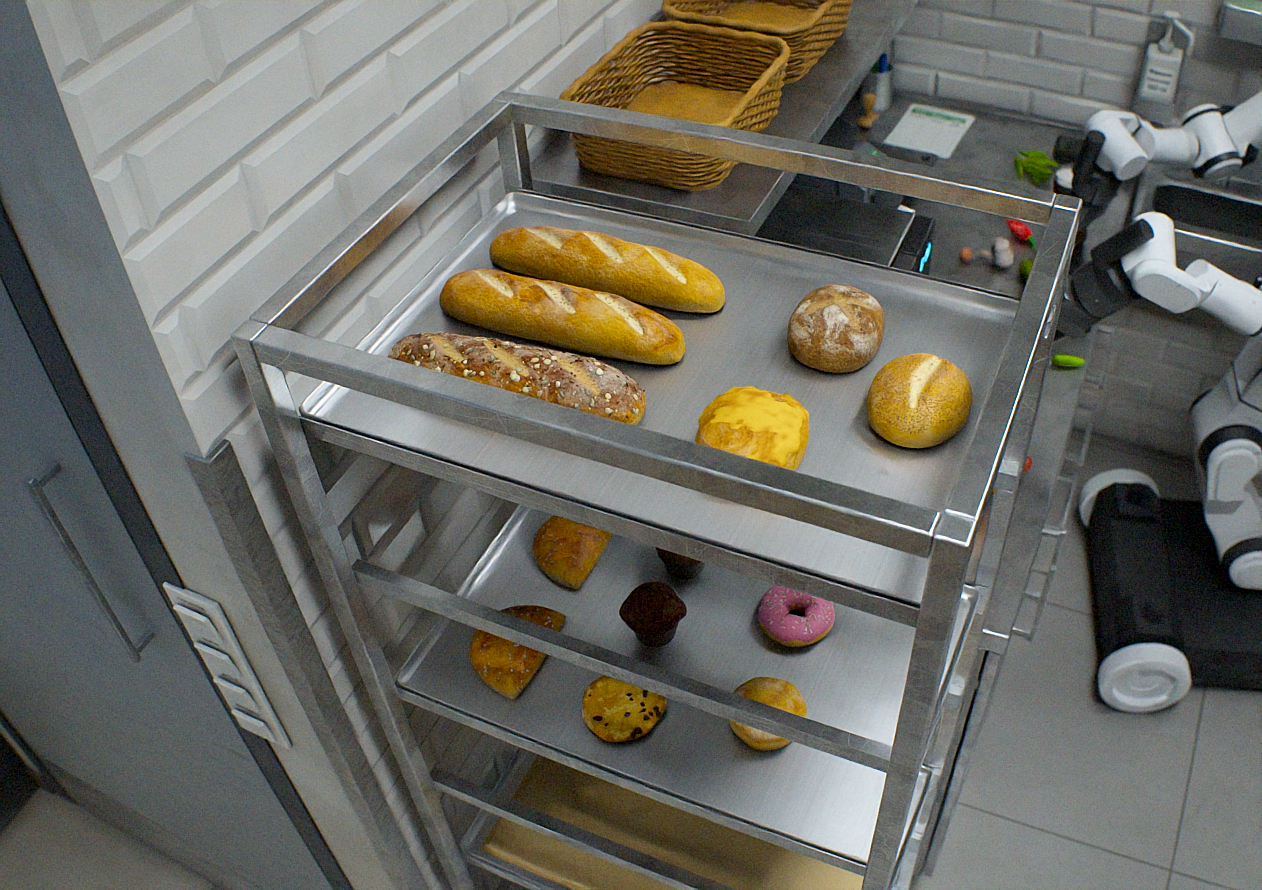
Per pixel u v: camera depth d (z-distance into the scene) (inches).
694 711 52.16
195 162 35.95
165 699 61.98
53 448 46.34
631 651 54.76
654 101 59.44
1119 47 93.04
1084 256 85.75
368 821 59.44
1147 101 91.79
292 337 37.52
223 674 53.59
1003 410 32.97
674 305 44.78
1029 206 40.95
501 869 64.74
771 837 47.07
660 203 52.67
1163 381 113.27
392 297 48.55
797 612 55.77
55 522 47.78
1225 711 96.26
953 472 38.19
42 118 31.44
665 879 54.82
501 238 47.41
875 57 64.17
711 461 32.23
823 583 34.57
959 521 30.07
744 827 47.48
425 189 44.48
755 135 44.97
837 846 46.89
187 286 37.28
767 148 44.36
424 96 46.71
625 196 53.28
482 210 53.49
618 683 52.94
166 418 39.89
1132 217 91.30
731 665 53.83
